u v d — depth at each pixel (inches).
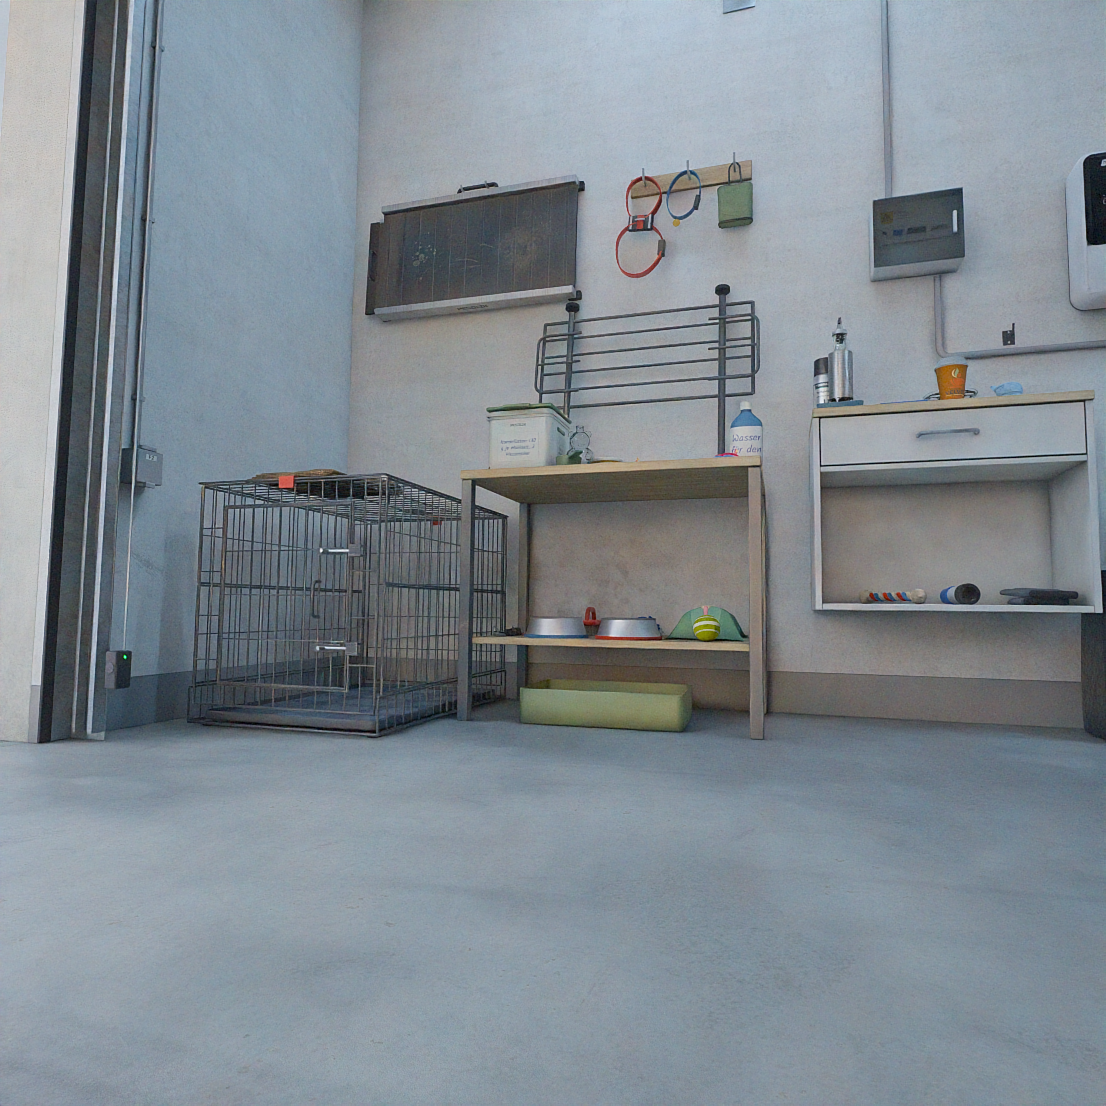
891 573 80.89
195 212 76.99
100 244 65.89
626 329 92.62
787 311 86.75
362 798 44.13
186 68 76.04
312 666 95.26
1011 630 77.25
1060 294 78.24
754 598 66.85
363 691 90.12
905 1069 18.55
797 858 34.32
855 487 82.70
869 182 85.04
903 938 26.02
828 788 48.01
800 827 39.25
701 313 89.87
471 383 98.65
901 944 25.54
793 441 85.42
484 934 25.94
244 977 22.75
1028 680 76.45
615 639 71.85
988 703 77.38
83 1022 20.20
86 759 54.23
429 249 99.94
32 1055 18.70
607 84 95.96
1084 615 71.17
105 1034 19.65
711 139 91.15
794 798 45.33
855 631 81.85
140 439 70.03
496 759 55.96
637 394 91.54
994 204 80.86
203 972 23.03
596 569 91.43
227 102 81.68
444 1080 17.91
